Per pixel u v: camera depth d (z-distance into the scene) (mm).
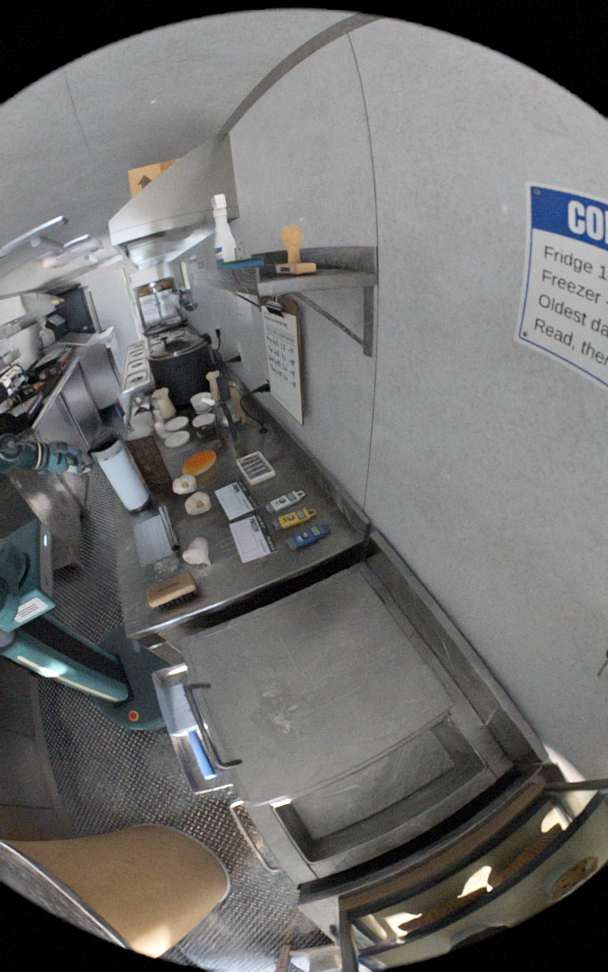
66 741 912
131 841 431
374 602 608
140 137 347
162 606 601
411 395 404
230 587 637
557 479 232
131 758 921
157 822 680
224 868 518
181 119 309
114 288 3398
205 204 563
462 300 253
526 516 285
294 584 699
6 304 1650
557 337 175
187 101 222
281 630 582
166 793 810
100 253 2380
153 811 724
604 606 192
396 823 293
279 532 736
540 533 270
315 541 708
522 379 233
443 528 443
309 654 541
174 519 792
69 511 1813
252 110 278
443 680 479
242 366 1224
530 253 151
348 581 651
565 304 150
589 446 186
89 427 2758
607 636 185
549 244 129
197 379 1248
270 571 660
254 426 1123
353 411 570
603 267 96
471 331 264
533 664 305
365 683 488
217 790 848
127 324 3876
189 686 464
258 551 698
